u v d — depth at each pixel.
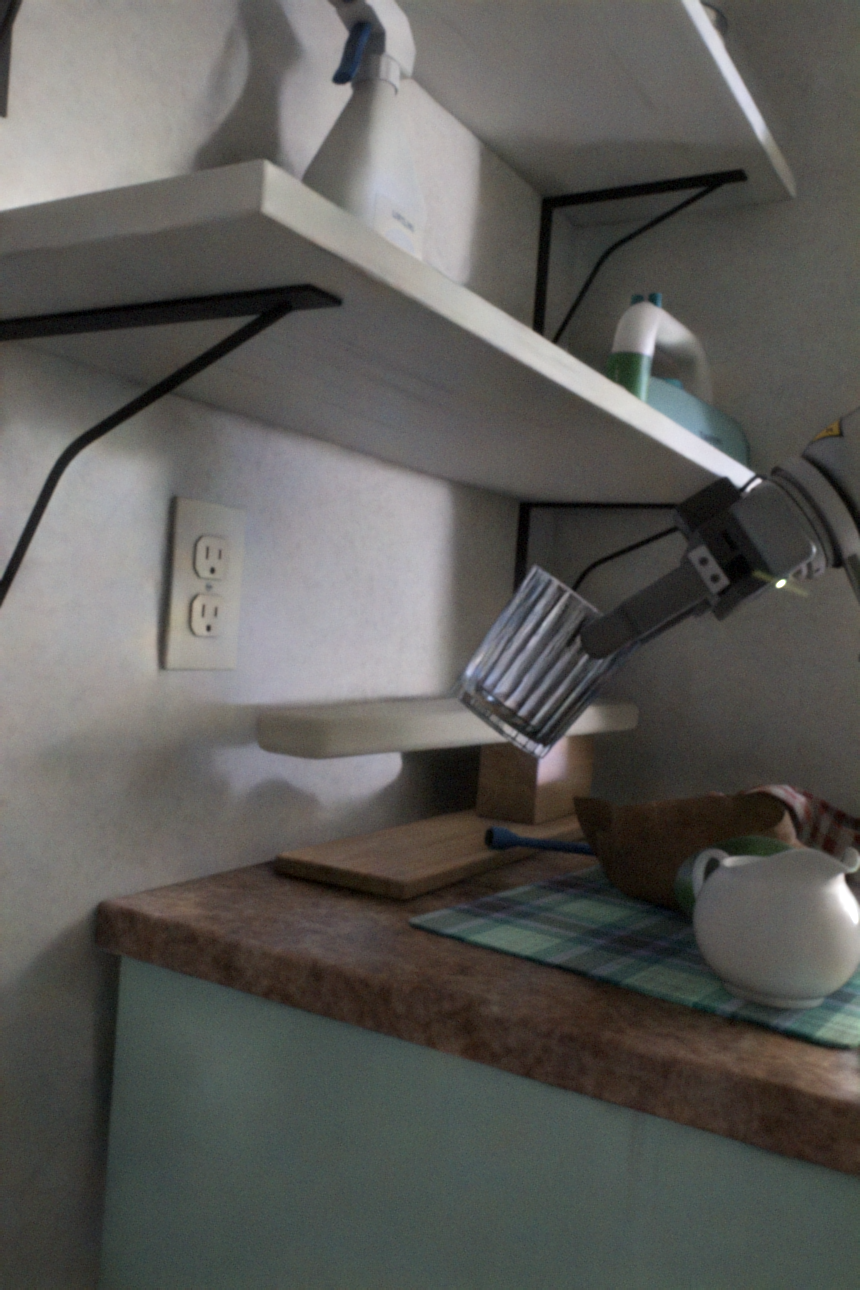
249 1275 0.613
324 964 0.583
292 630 0.823
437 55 0.868
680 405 0.950
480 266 1.034
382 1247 0.569
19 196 0.587
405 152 0.737
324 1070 0.590
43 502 0.534
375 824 0.944
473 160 1.008
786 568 0.575
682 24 0.799
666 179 1.069
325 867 0.751
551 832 0.934
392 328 0.501
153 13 0.660
